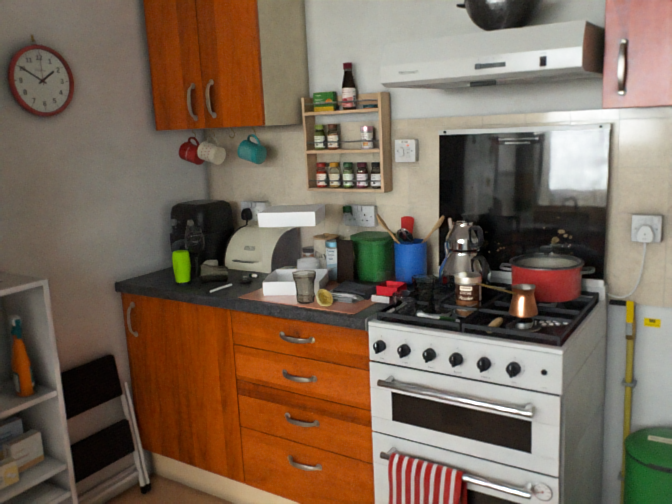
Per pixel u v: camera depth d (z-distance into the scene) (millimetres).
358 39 2534
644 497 1983
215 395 2511
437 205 2471
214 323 2439
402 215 2562
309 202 2800
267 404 2365
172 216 2840
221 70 2529
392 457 1983
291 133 2785
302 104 2635
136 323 2696
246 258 2766
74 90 2477
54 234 2445
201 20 2538
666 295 2087
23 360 2128
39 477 2154
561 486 1812
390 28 2451
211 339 2464
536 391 1779
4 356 2299
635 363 2187
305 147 2666
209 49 2543
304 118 2643
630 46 1734
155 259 2865
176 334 2570
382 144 2470
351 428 2170
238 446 2492
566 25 1696
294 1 2580
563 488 1811
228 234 2890
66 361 2523
